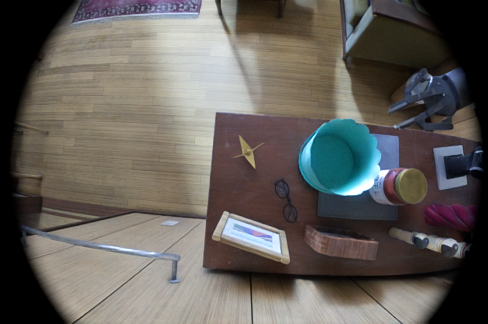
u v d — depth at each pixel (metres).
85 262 0.554
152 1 1.719
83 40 1.698
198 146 1.606
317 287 0.552
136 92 1.647
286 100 1.637
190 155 1.600
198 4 1.712
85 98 1.646
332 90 1.644
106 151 1.605
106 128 1.621
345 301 0.475
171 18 1.706
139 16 1.712
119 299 0.406
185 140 1.611
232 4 1.716
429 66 1.442
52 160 1.600
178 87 1.648
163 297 0.443
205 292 0.489
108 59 1.676
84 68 1.671
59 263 0.507
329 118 1.624
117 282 0.477
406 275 0.626
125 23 1.707
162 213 1.511
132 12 1.711
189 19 1.704
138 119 1.626
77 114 1.634
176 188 1.579
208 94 1.642
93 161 1.598
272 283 0.566
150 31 1.696
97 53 1.683
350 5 1.322
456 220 0.478
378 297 0.489
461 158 0.550
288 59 1.667
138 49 1.681
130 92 1.647
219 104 1.635
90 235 0.816
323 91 1.643
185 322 0.365
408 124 0.385
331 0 1.722
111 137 1.615
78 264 0.531
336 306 0.452
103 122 1.626
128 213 1.413
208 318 0.386
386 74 1.658
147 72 1.661
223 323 0.375
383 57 1.462
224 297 0.473
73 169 1.593
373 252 0.448
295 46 1.678
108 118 1.629
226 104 1.635
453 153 0.612
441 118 1.450
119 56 1.677
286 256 0.477
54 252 0.573
